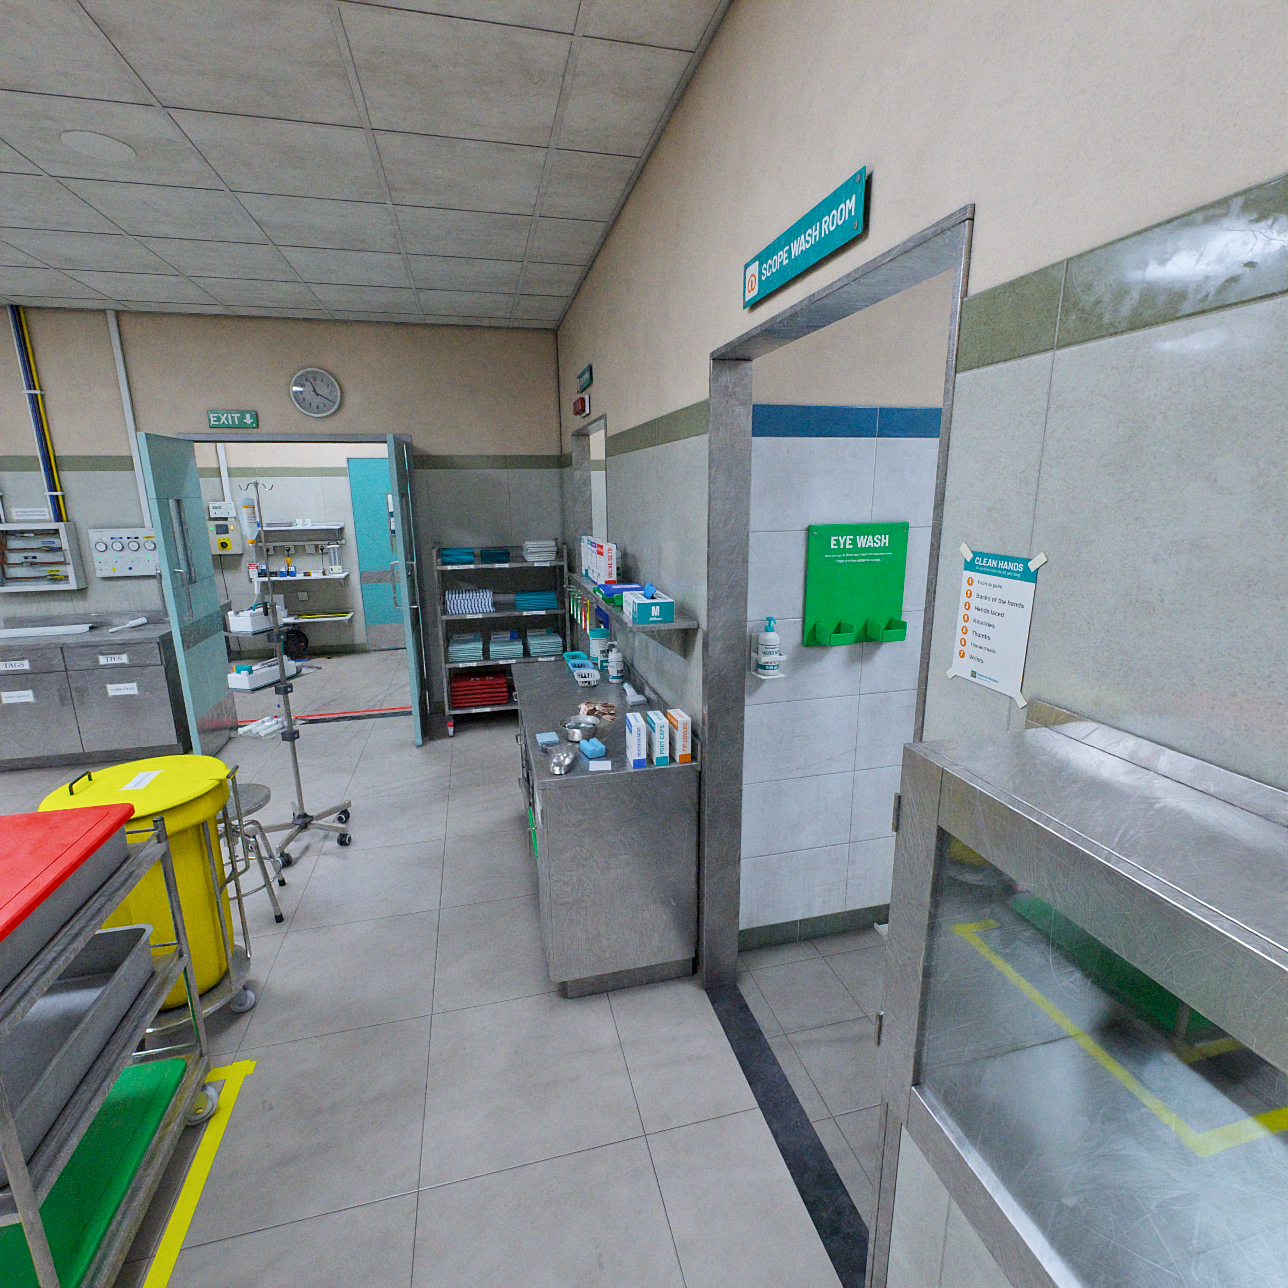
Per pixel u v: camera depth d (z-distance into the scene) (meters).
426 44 1.749
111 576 4.508
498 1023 2.212
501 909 2.813
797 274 1.355
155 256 3.276
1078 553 0.774
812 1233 1.579
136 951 1.629
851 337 2.112
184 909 2.026
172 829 1.933
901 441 2.227
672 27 1.696
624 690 2.995
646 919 2.285
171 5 1.597
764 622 2.252
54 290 3.809
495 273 3.607
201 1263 1.533
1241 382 0.600
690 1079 1.994
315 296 3.979
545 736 2.407
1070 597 0.789
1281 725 0.588
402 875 3.070
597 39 1.732
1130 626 0.718
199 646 4.365
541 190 2.605
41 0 1.576
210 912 2.105
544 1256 1.539
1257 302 0.584
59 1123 1.320
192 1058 1.816
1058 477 0.794
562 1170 1.732
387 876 3.064
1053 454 0.799
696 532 2.105
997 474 0.886
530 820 3.060
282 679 3.188
